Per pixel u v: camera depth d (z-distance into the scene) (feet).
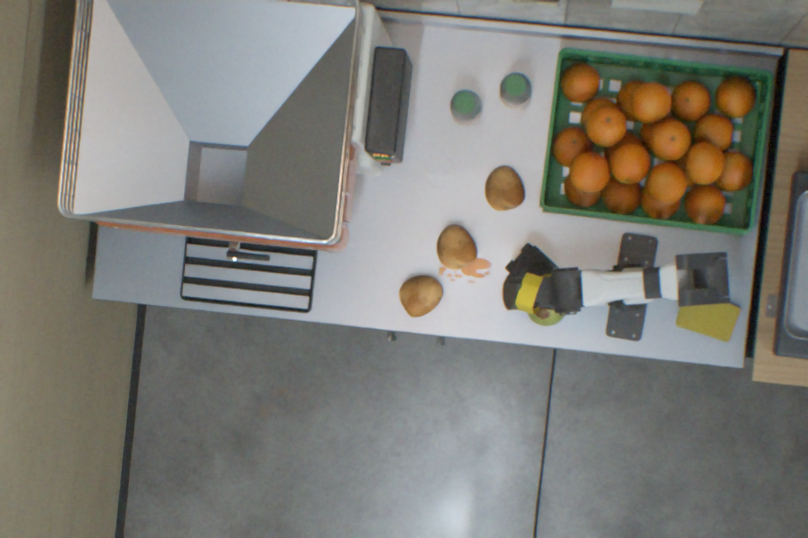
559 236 15.000
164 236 15.281
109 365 16.688
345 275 15.160
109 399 16.835
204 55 13.038
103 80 13.050
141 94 13.107
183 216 13.078
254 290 15.215
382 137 13.367
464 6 14.342
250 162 13.149
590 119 14.527
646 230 14.938
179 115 13.158
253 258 14.191
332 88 12.921
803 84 14.605
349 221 13.734
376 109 13.365
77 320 15.340
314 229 12.968
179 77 13.094
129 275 15.316
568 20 14.481
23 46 12.967
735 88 14.597
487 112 15.021
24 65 13.041
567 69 14.768
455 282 15.083
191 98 13.120
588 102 14.933
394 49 13.344
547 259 14.495
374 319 15.150
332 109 12.921
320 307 15.185
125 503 17.973
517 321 15.049
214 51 13.024
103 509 17.075
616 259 14.965
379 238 15.127
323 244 12.775
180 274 15.278
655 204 14.679
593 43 14.932
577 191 14.736
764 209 15.061
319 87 12.957
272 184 13.086
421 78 15.060
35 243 13.817
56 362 14.806
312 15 12.891
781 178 14.640
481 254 15.059
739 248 14.878
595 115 14.501
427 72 15.054
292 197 13.030
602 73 14.916
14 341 13.538
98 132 13.064
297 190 13.016
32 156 13.488
